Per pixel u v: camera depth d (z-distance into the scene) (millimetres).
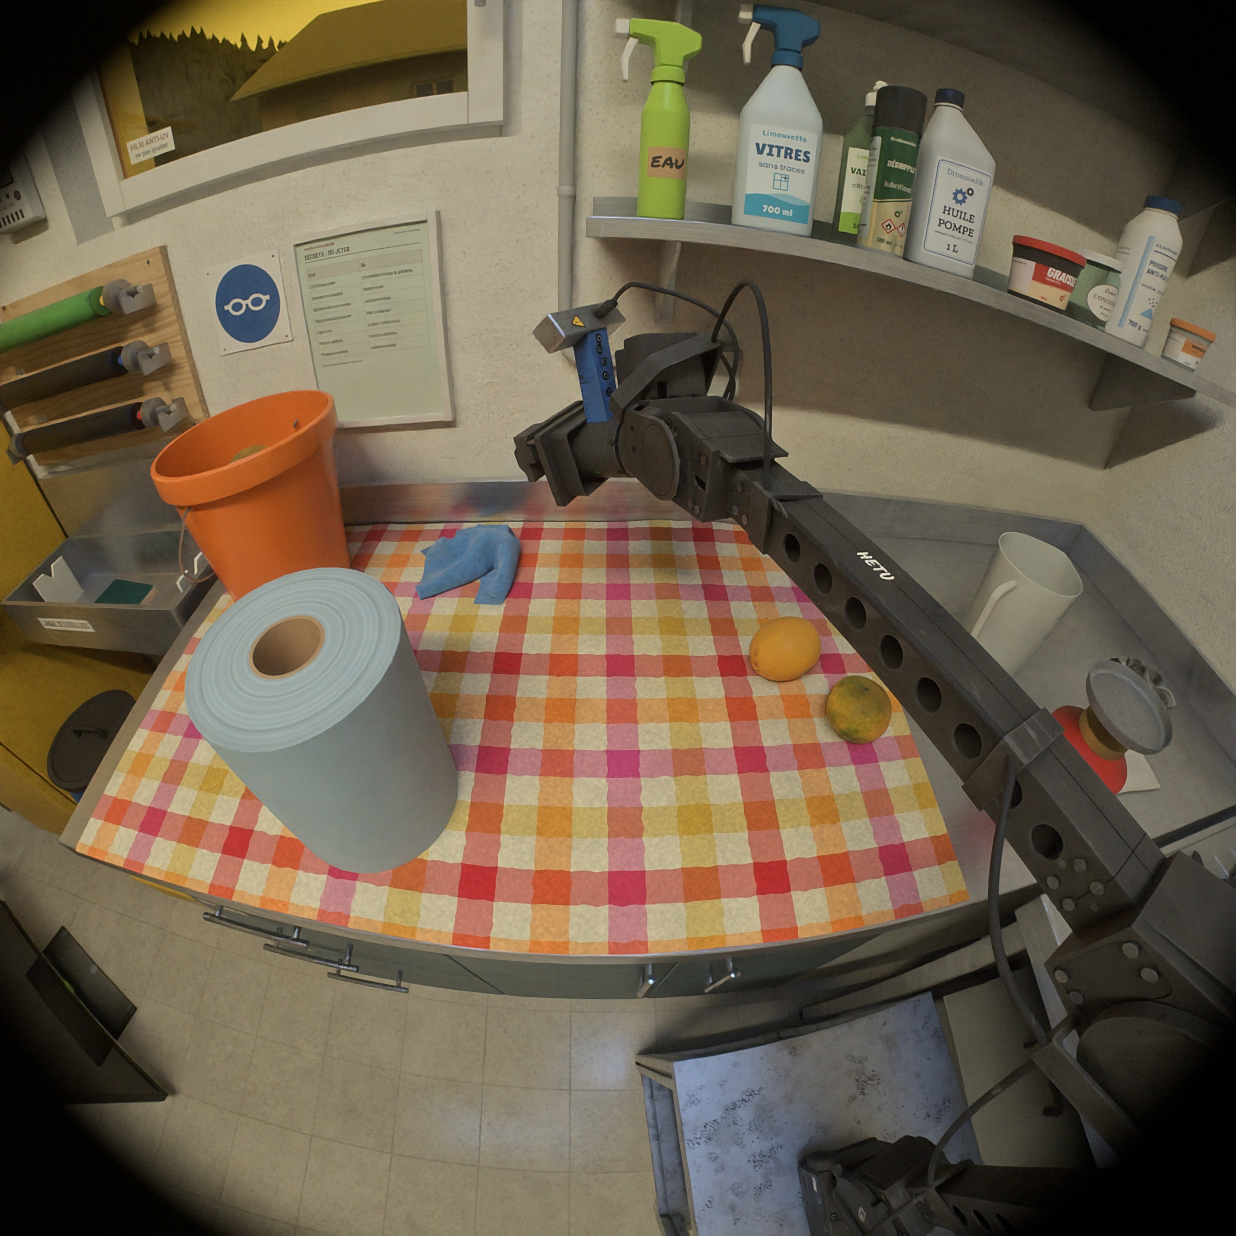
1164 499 636
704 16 374
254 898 371
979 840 445
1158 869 107
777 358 704
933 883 412
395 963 692
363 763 329
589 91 446
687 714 574
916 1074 391
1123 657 628
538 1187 651
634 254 604
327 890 393
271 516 513
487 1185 644
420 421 739
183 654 592
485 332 672
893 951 794
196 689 300
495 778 507
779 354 699
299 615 364
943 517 850
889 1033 436
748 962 626
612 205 547
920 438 780
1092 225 485
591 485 470
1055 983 114
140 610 637
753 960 616
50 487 712
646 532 835
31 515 705
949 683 170
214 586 714
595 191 542
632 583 743
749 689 603
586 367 407
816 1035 447
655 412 335
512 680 603
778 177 415
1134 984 87
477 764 517
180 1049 721
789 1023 947
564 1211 615
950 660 187
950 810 477
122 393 626
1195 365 453
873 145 368
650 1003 1003
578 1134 750
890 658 229
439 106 473
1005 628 704
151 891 1007
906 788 499
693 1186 322
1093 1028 91
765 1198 307
